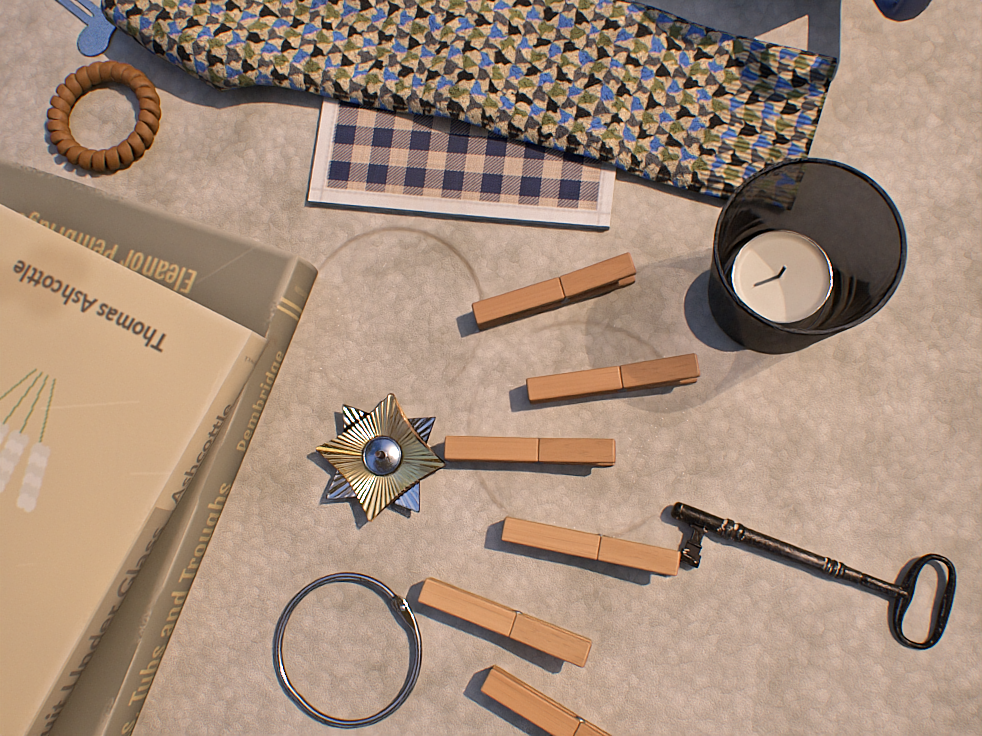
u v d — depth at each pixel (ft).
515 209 1.382
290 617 1.318
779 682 1.237
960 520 1.251
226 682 1.310
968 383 1.283
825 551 1.261
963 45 1.373
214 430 1.246
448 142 1.412
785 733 1.224
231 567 1.340
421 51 1.411
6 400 1.250
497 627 1.246
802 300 1.255
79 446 1.228
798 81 1.362
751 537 1.251
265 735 1.292
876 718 1.217
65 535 1.207
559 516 1.305
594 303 1.358
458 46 1.392
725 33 1.395
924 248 1.324
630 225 1.374
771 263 1.269
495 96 1.383
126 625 1.244
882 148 1.357
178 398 1.226
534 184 1.386
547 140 1.377
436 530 1.319
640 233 1.370
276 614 1.321
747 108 1.361
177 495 1.234
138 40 1.448
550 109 1.376
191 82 1.492
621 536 1.292
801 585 1.256
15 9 1.550
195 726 1.304
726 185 1.342
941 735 1.205
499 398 1.346
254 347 1.247
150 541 1.224
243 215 1.441
